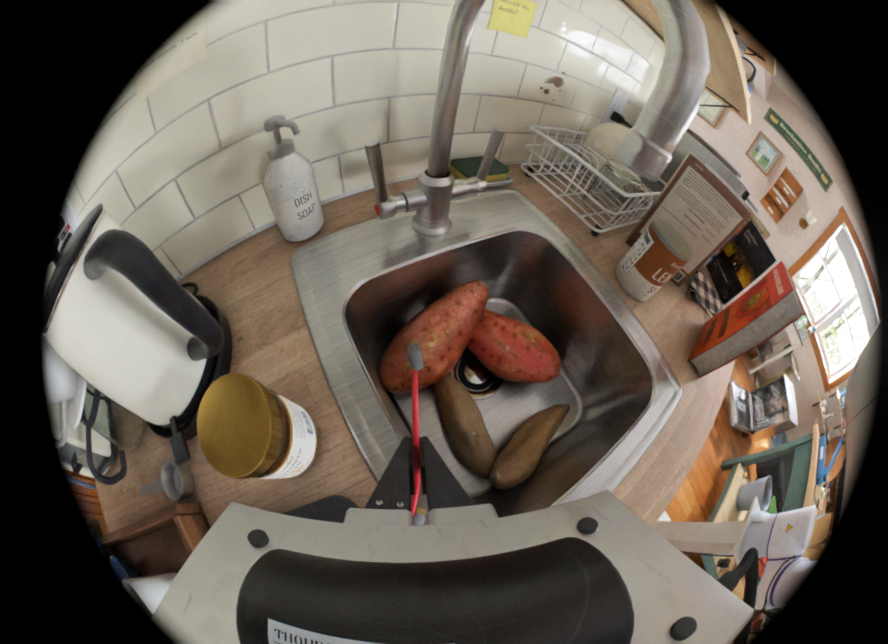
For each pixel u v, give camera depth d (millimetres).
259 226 290
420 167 378
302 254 284
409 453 124
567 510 63
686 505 1009
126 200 84
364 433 211
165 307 91
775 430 969
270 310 248
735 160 1123
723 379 317
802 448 451
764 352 1442
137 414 101
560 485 238
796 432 1103
